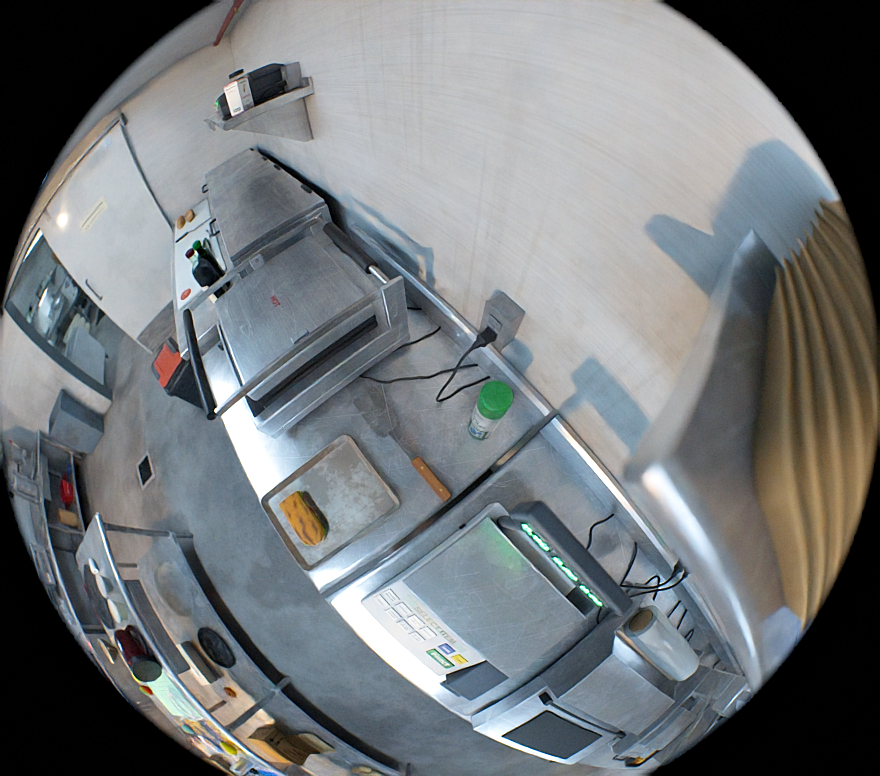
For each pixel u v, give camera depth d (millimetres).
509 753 681
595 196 285
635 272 312
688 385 113
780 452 55
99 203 578
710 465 85
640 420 458
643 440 121
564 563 321
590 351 483
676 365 331
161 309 1716
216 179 1120
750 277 145
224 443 1613
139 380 1781
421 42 227
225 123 412
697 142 121
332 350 695
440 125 378
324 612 1241
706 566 73
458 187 473
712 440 89
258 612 1183
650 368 380
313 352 636
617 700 297
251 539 1384
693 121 105
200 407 1609
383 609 534
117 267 1079
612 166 234
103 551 470
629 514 600
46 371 664
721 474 83
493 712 398
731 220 148
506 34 154
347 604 587
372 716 901
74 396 1131
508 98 254
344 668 1078
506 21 131
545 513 327
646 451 107
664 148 161
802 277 56
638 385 422
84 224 545
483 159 379
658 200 216
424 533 678
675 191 189
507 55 188
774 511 57
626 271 324
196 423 1655
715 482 82
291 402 664
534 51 161
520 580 516
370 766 491
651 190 215
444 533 674
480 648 449
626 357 415
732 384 100
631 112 157
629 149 198
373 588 611
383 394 814
